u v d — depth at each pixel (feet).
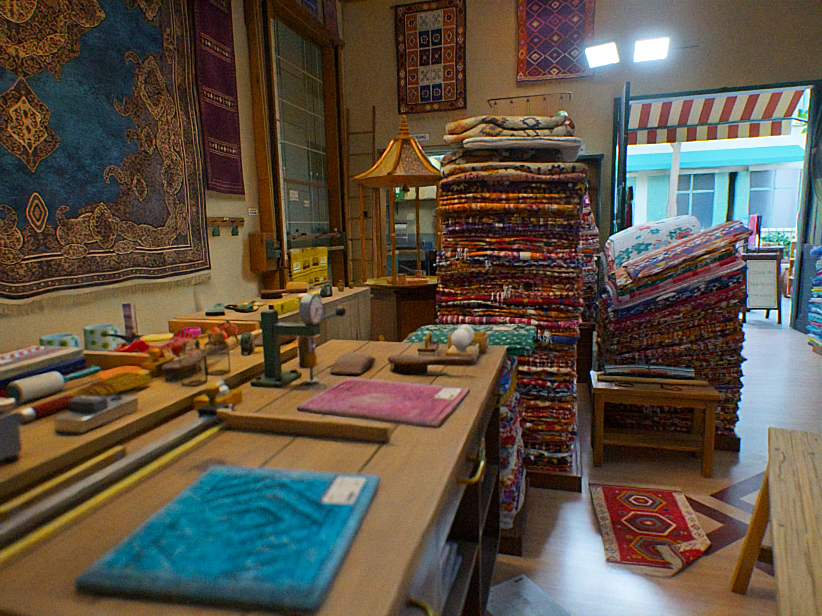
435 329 7.374
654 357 9.368
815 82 17.665
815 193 17.408
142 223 11.376
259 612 1.902
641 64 18.982
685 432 9.329
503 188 7.717
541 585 5.859
